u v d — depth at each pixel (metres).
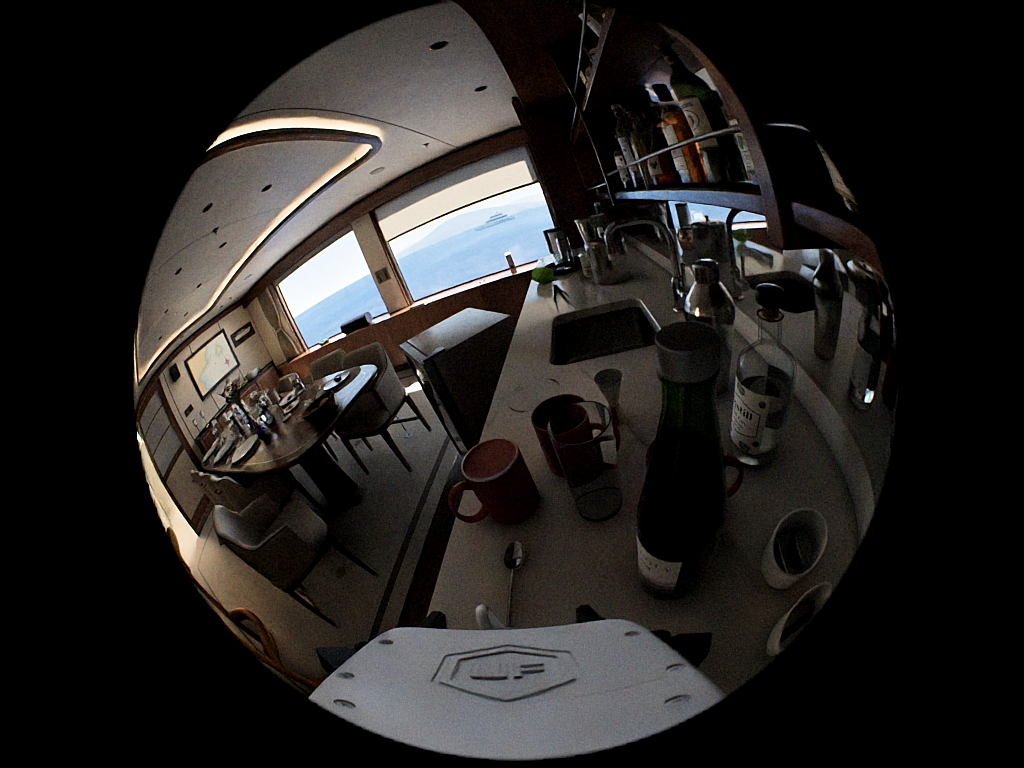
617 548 0.326
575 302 1.086
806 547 0.184
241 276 2.516
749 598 0.189
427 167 2.596
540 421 0.470
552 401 0.473
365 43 0.346
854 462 0.186
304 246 3.140
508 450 0.404
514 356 0.869
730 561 0.243
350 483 1.959
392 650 0.063
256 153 0.667
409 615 1.106
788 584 0.158
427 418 2.627
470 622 0.290
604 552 0.328
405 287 3.488
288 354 4.163
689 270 0.861
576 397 0.454
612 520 0.363
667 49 0.189
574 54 0.607
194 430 2.471
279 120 0.553
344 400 1.537
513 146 2.422
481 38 0.613
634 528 0.341
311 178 1.469
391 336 3.562
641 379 0.592
